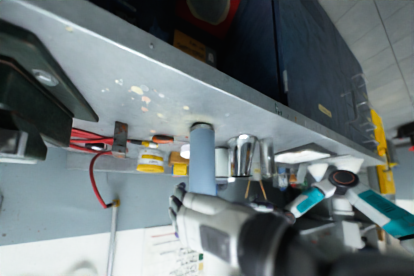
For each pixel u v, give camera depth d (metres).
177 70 0.181
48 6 0.122
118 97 0.233
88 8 0.138
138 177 0.703
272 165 0.389
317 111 0.449
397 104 1.514
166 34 0.659
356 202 0.508
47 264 0.513
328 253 1.053
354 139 0.621
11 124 0.146
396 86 1.252
